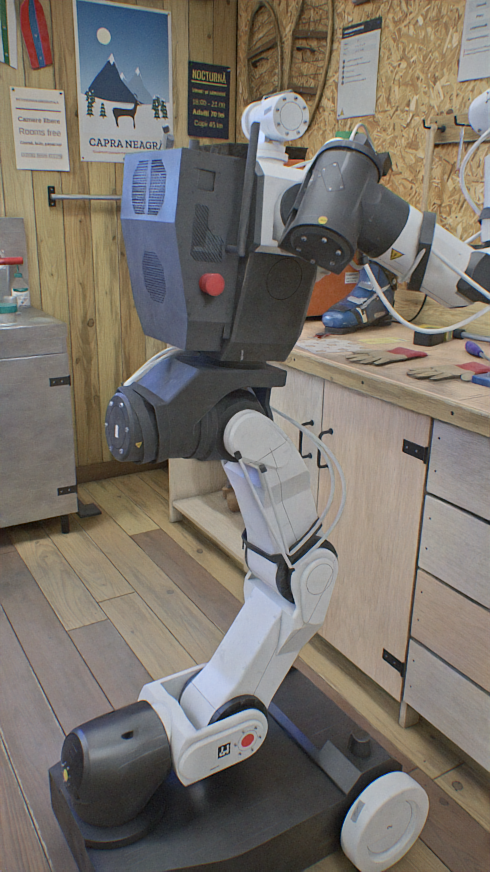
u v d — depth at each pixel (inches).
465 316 85.56
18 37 104.13
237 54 121.98
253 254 40.84
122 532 111.32
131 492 126.41
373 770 55.29
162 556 104.12
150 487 128.74
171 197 39.04
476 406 55.14
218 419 45.99
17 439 100.48
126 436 43.62
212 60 120.29
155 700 55.01
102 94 112.36
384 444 65.89
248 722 53.66
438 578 63.04
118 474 133.25
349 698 75.13
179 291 40.80
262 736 54.78
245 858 49.92
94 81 111.18
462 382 62.42
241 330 42.93
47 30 105.56
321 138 106.13
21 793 62.50
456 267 38.50
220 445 46.80
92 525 113.50
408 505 64.31
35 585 95.74
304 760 57.93
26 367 98.20
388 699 75.08
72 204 115.00
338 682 77.59
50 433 102.78
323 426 73.75
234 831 51.31
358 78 97.22
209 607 91.37
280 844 51.59
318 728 60.26
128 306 125.06
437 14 84.36
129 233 44.50
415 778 64.86
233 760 53.77
